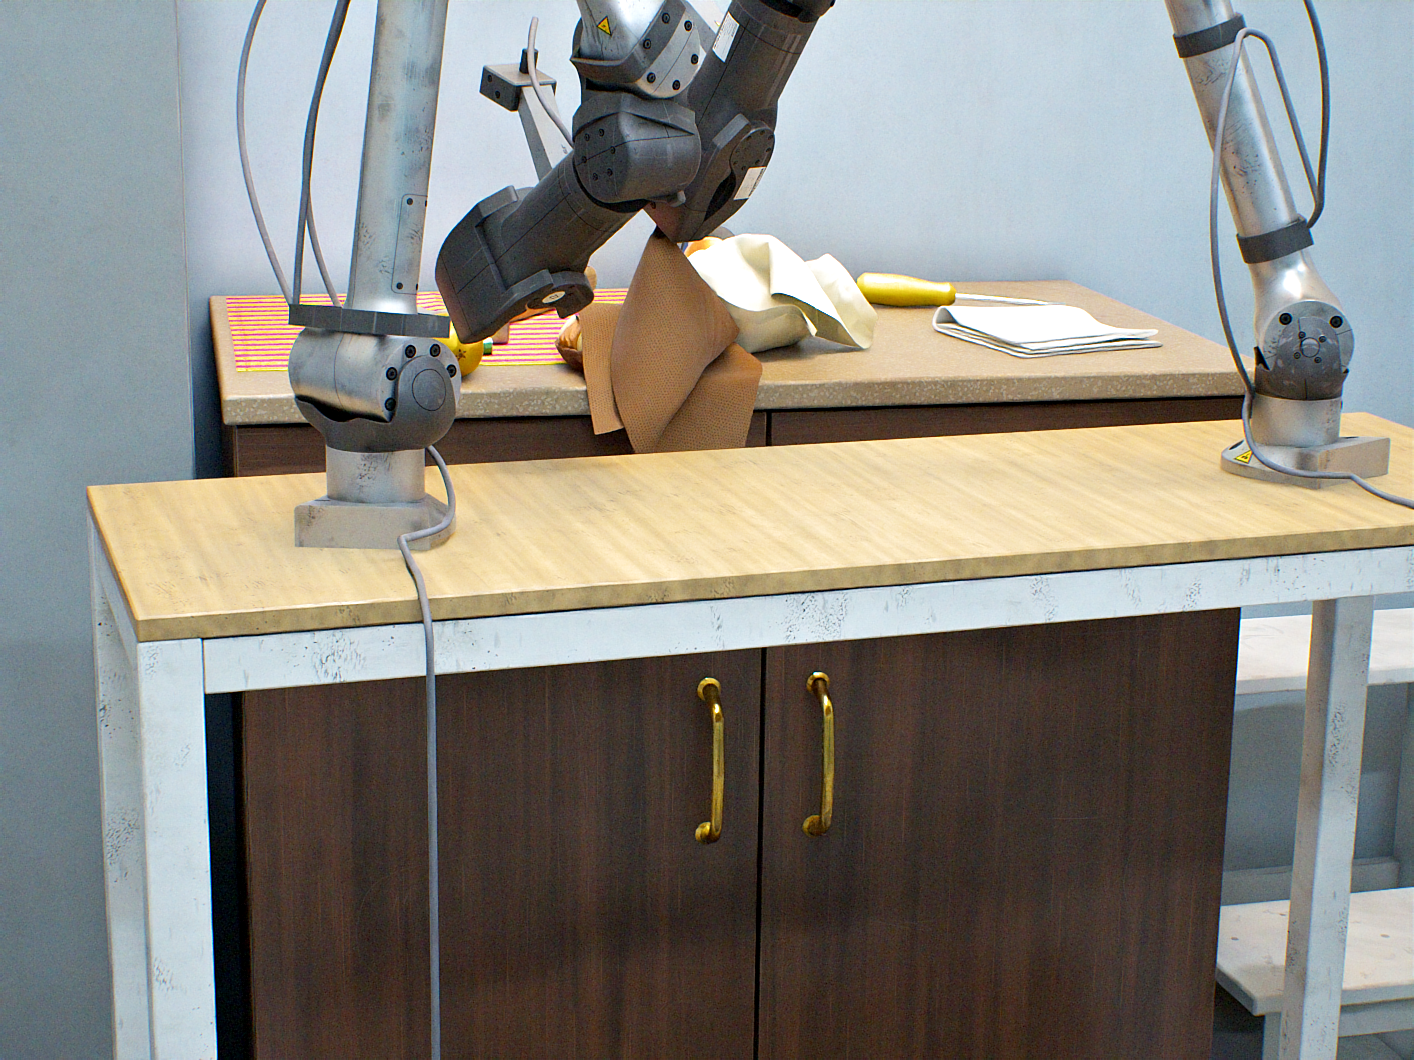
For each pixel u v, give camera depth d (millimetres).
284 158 2377
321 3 2349
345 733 2017
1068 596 1645
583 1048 2131
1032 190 2544
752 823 2113
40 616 2021
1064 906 2196
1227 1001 2429
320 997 2068
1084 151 2546
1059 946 2205
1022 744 2149
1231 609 2160
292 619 1478
